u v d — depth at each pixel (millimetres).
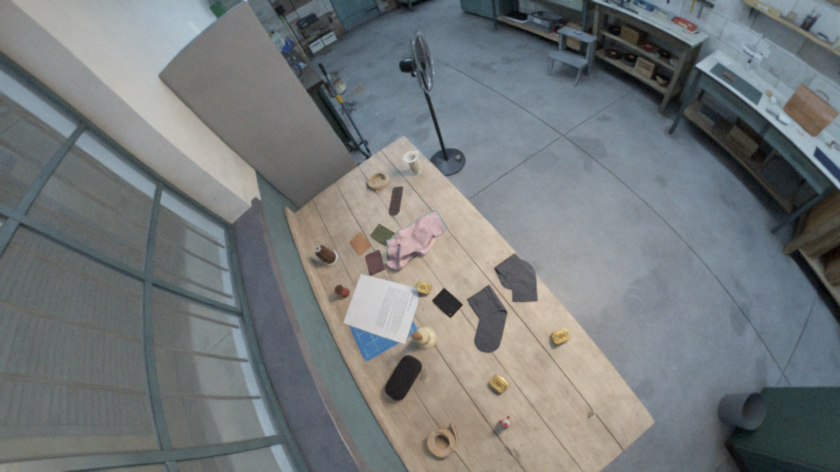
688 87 1946
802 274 1149
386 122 2812
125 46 427
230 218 939
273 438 518
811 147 821
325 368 770
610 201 1895
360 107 3067
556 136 2253
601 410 722
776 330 1113
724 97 1270
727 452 933
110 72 353
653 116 2131
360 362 968
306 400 611
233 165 989
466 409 826
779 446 576
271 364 672
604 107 2291
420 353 938
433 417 835
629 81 2389
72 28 215
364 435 685
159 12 713
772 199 1474
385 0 4257
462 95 2743
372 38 4034
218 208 873
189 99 762
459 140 2460
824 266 966
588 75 2529
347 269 1144
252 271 826
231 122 961
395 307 1025
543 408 773
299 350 673
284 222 1216
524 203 2050
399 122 2761
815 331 942
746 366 1126
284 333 704
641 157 1983
